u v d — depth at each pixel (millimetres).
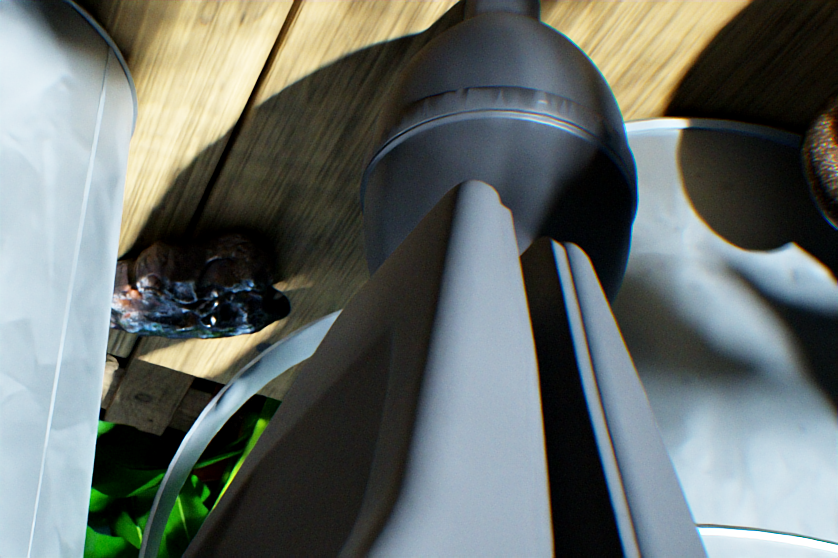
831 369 252
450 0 276
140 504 1264
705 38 268
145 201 367
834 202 234
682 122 285
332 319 341
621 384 56
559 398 56
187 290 368
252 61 307
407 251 64
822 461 241
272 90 315
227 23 297
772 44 264
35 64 277
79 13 296
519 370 51
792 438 243
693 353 256
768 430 244
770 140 282
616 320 268
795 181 276
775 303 259
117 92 304
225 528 64
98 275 278
